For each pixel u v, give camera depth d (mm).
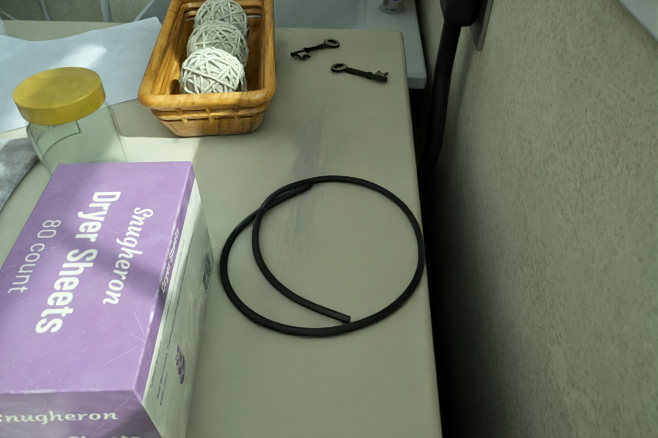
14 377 220
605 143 264
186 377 306
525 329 369
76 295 253
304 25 1335
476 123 550
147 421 241
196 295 338
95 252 275
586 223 281
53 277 262
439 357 697
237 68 516
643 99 230
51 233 285
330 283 387
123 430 247
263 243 417
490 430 441
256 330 356
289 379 329
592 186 276
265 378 330
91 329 239
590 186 278
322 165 493
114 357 228
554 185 329
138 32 707
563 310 305
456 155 649
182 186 315
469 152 577
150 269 266
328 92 593
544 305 335
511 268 408
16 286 257
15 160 483
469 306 541
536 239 356
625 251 239
